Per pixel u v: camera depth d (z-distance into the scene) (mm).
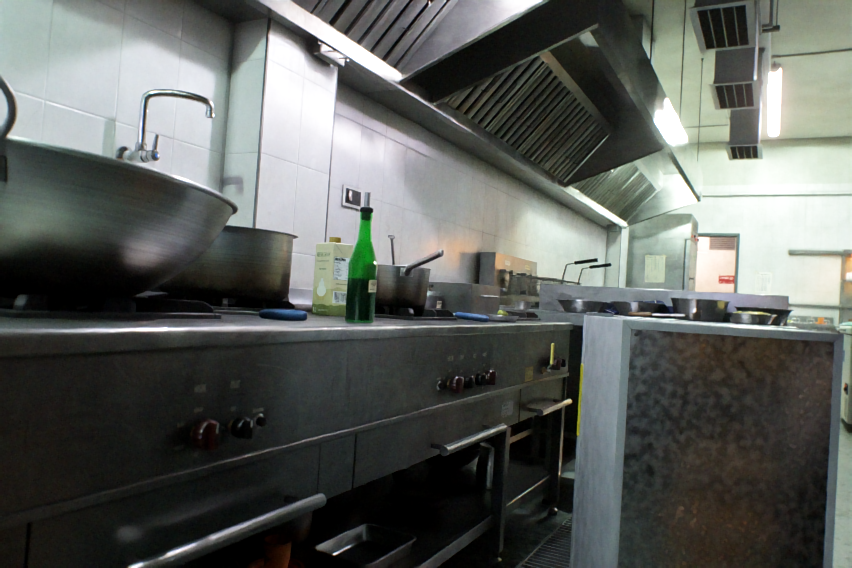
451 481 2597
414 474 2486
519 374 2302
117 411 884
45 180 942
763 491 1446
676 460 1457
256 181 2104
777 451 1447
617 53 3037
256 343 1102
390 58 2655
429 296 2291
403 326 1541
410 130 3262
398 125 3158
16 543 782
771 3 4992
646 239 7490
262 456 1135
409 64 2744
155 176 1023
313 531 1960
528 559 2309
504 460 2217
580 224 6161
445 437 1817
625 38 3177
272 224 2175
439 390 1748
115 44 1802
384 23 2479
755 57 4134
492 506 2227
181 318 1198
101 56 1766
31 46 1599
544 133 4105
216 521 1067
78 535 851
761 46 5415
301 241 2311
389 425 1545
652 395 1464
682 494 1454
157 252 1106
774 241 9450
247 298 1741
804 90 7413
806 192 9299
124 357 890
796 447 1446
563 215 5658
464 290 2330
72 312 1010
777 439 1448
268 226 2158
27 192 941
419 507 2204
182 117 2016
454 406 1822
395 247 3182
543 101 3781
